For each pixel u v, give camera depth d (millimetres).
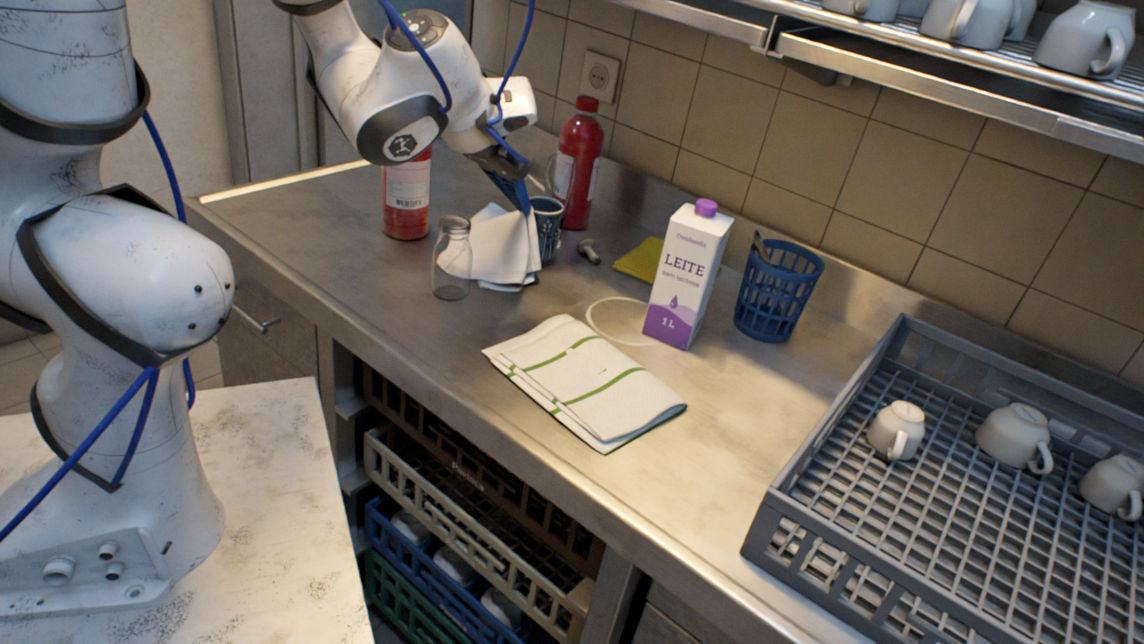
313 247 1140
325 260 1113
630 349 1038
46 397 586
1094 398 933
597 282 1186
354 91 806
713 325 1129
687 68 1233
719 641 818
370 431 1227
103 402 581
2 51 437
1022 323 1042
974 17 728
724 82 1200
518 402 902
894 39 761
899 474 899
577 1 1325
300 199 1270
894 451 878
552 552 1182
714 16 876
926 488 885
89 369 549
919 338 1129
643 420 888
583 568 958
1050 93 878
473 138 890
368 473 1266
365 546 1363
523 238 1117
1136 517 851
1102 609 751
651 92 1294
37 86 453
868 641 689
